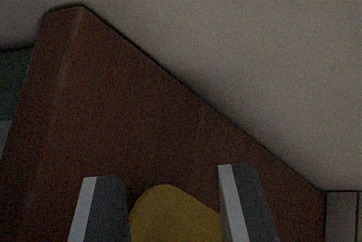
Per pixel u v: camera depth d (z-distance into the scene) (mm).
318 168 731
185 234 519
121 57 489
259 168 658
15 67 530
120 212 136
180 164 539
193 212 510
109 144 466
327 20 449
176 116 543
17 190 405
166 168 522
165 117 529
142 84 508
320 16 445
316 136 645
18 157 418
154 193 470
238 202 134
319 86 543
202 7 455
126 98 489
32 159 411
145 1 458
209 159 579
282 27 465
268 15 453
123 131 481
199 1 449
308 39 475
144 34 502
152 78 520
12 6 490
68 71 440
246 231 123
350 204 778
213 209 574
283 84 549
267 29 470
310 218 751
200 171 564
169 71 556
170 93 539
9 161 421
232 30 478
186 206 502
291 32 470
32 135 421
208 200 569
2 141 798
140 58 510
